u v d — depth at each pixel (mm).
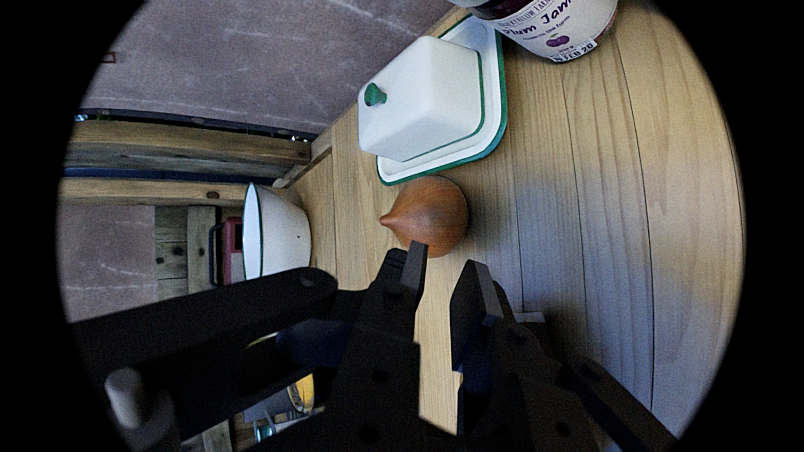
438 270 303
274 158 692
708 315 130
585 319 186
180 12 295
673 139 144
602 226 178
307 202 649
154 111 511
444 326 297
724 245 124
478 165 260
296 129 667
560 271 201
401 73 247
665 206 149
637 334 160
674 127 143
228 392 52
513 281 232
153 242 901
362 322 59
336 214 518
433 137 268
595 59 176
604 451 170
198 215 923
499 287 105
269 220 539
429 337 316
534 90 214
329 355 69
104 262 811
